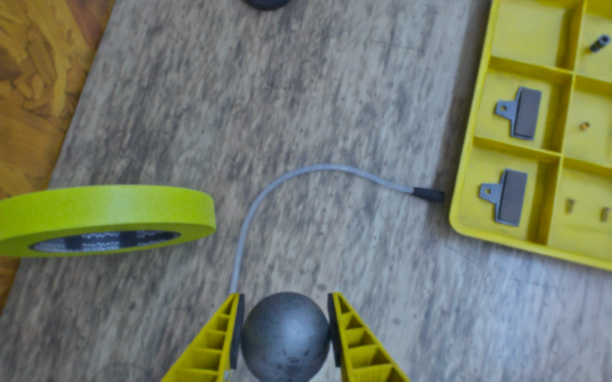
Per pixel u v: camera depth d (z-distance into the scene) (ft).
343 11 1.210
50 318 1.073
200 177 1.132
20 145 1.020
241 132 1.152
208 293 1.077
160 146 1.149
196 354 0.467
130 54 1.198
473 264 1.079
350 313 0.532
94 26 1.181
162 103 1.171
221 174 1.132
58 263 1.098
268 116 1.159
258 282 1.080
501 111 1.130
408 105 1.157
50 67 1.055
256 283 1.079
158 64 1.191
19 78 0.968
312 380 1.036
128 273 1.090
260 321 0.500
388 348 1.046
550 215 1.037
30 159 1.064
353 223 1.102
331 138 1.145
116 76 1.187
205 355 0.465
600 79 1.091
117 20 1.218
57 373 1.049
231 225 1.107
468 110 1.151
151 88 1.179
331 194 1.117
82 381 1.045
